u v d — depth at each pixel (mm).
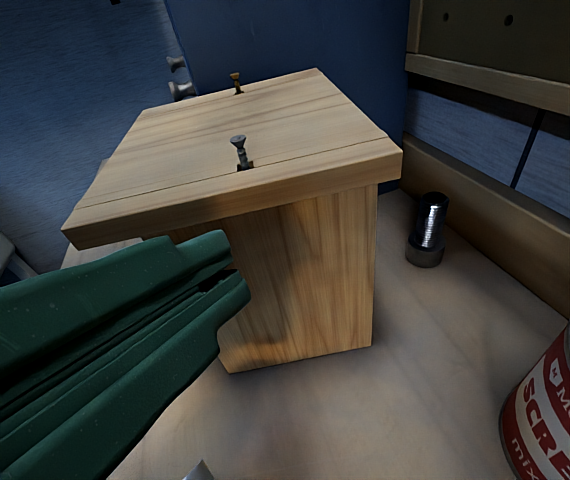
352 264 165
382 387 203
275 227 142
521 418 149
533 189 222
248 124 161
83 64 831
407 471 168
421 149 302
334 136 130
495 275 249
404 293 253
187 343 63
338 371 216
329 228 146
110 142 968
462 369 201
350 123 137
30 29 761
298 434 192
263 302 178
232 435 199
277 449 188
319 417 197
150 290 60
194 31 215
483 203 247
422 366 208
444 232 295
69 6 755
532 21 166
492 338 212
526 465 148
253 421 203
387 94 284
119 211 118
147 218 118
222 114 183
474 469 163
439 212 232
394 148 113
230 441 197
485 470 162
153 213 116
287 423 198
